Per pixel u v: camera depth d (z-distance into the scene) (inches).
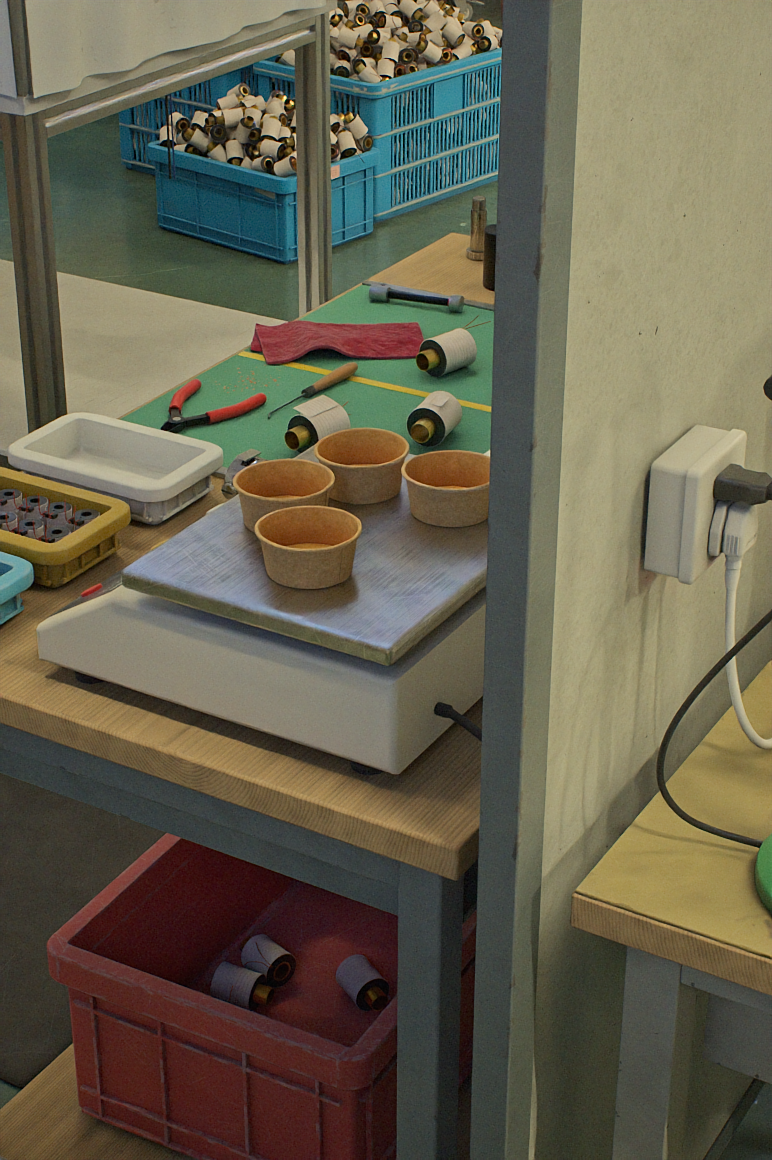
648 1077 55.81
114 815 107.73
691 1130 74.72
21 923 99.43
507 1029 55.06
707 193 53.17
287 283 183.29
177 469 71.06
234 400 80.92
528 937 54.45
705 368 56.27
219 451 72.44
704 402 56.87
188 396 80.89
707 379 56.63
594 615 53.40
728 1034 56.87
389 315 89.60
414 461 61.44
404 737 55.82
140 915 80.12
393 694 54.75
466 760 57.72
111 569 68.15
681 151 50.90
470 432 78.14
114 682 60.19
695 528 53.87
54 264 119.03
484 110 206.47
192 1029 72.97
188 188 192.60
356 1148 72.67
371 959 87.05
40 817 107.55
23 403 134.39
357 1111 71.93
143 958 81.12
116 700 60.60
